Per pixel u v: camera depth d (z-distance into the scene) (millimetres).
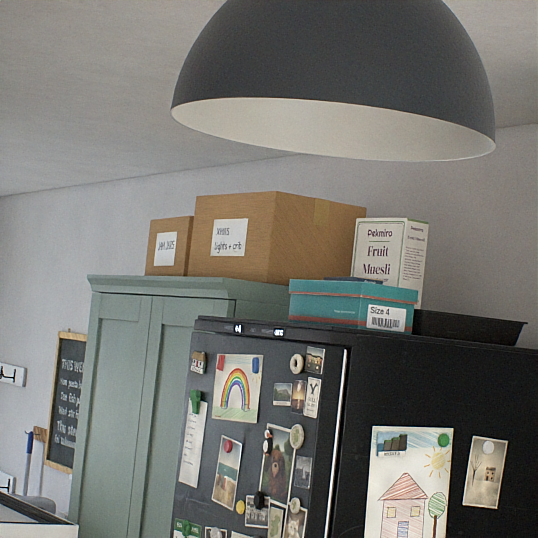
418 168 3587
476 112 1082
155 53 2856
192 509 3001
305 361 2653
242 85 1049
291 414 2675
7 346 6393
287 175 4206
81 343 5532
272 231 3314
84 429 3918
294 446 2636
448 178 3463
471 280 3327
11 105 3770
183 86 1113
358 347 2635
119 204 5377
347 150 1313
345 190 3896
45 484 5732
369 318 2746
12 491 6058
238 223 3445
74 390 5539
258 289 3261
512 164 3240
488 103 1110
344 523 2620
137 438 3584
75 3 2471
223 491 2882
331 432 2604
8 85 3442
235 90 1052
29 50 2956
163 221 3904
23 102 3696
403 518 2693
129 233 5251
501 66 2616
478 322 2905
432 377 2729
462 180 3409
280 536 2647
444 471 2746
